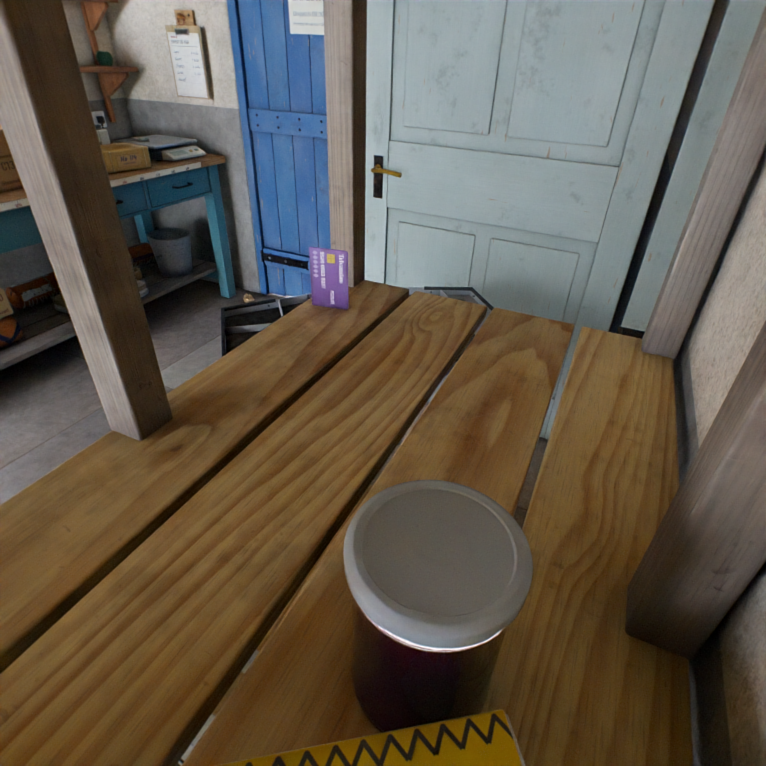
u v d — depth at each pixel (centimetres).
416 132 176.0
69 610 32.9
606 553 36.8
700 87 134.4
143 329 42.0
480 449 45.9
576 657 30.3
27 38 28.8
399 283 209.2
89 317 38.7
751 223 48.2
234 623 31.2
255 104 267.4
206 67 266.7
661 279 161.0
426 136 175.2
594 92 146.7
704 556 26.2
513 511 39.9
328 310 69.3
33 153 32.1
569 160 158.9
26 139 31.7
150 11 264.0
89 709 26.9
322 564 35.0
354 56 60.0
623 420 50.6
